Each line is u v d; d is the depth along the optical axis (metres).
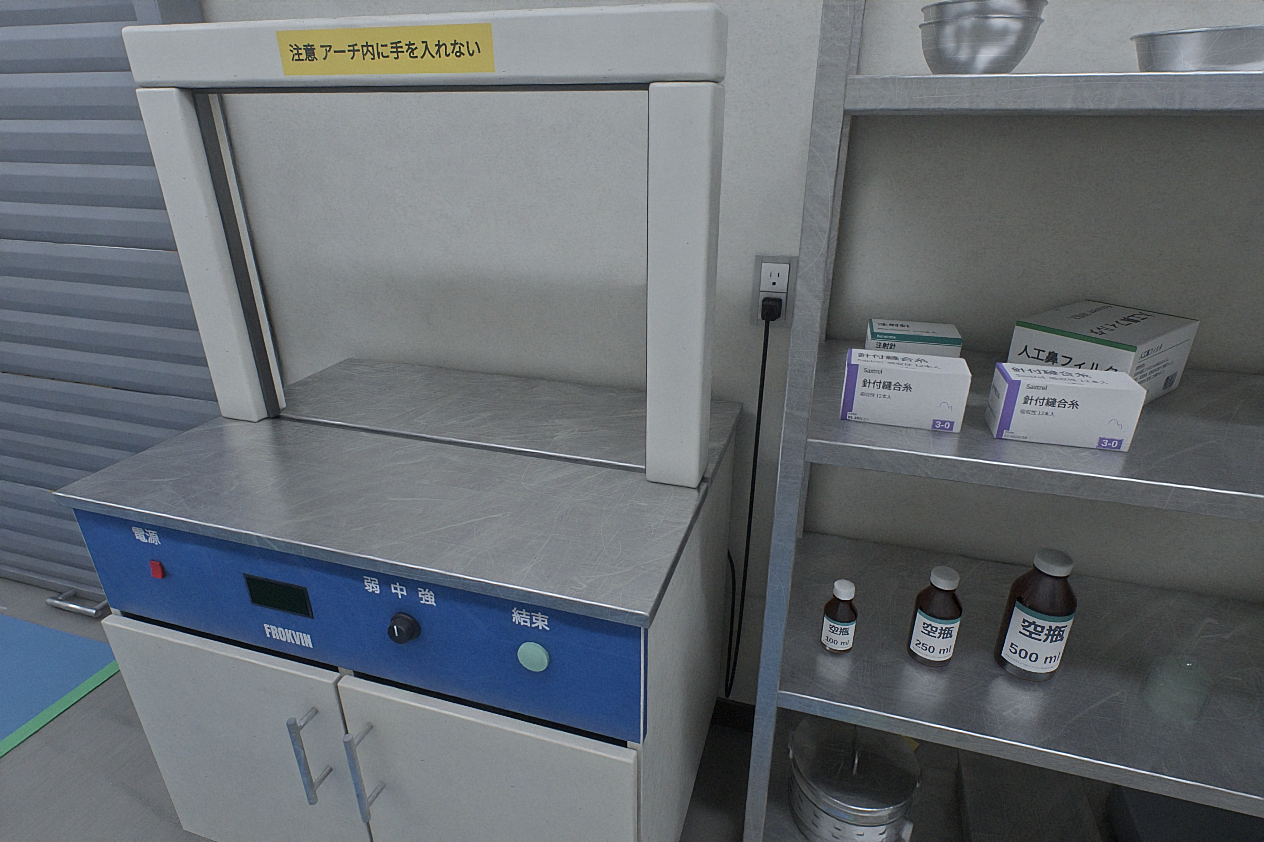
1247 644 1.014
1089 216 0.973
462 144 1.204
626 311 1.235
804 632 1.034
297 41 0.847
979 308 1.061
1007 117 0.956
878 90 0.624
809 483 1.260
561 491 0.923
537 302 1.280
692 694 1.115
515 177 1.199
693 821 1.338
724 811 1.358
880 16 0.954
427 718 0.849
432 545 0.804
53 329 1.599
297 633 0.892
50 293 1.555
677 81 0.746
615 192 1.157
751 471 1.286
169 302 1.460
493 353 1.352
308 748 0.954
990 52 0.670
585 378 1.313
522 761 0.828
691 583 0.974
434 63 0.807
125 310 1.507
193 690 0.983
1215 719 0.886
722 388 1.238
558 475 0.965
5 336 1.663
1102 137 0.933
